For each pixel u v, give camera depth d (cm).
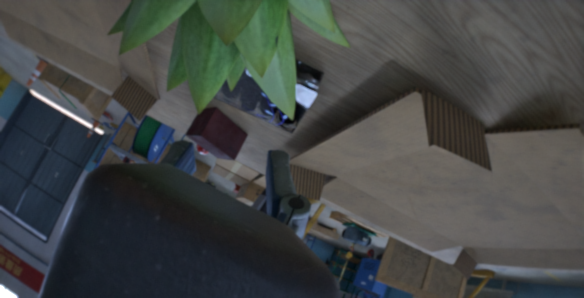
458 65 16.9
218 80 11.0
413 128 23.9
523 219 30.6
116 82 44.8
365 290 550.8
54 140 717.5
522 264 43.0
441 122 17.4
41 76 213.7
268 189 15.3
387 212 50.6
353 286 844.0
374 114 23.2
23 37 42.1
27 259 593.8
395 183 38.5
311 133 36.4
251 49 9.9
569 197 20.6
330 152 35.2
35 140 698.1
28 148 686.5
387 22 16.7
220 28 7.2
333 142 31.7
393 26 16.8
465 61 16.3
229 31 7.1
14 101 665.2
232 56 10.7
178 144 16.3
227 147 43.0
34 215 655.3
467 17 13.5
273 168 15.6
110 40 33.2
